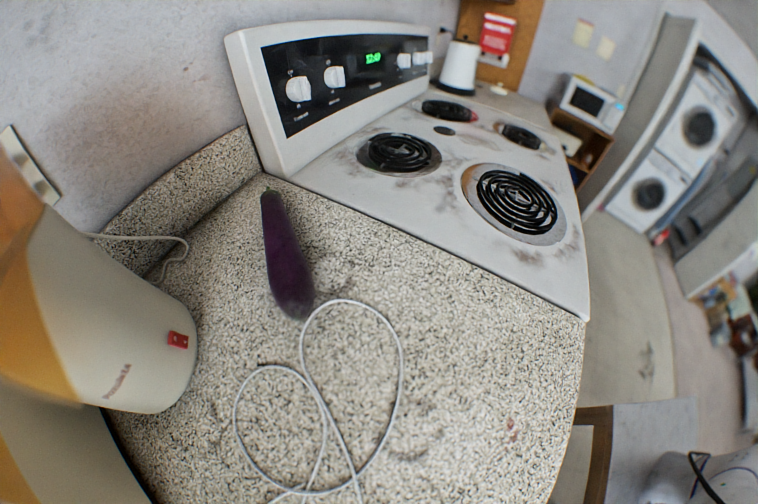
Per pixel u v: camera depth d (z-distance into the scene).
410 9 0.506
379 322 0.225
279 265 0.213
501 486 0.121
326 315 0.228
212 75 0.224
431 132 0.507
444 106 0.634
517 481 0.121
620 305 1.119
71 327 0.059
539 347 0.203
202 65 0.202
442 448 0.150
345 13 0.345
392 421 0.164
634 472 0.118
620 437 0.171
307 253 0.275
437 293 0.246
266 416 0.162
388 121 0.539
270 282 0.208
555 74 1.187
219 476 0.118
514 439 0.147
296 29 0.238
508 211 0.330
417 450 0.150
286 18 0.257
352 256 0.274
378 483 0.132
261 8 0.212
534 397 0.171
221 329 0.209
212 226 0.301
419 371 0.195
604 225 1.645
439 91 0.763
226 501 0.103
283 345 0.206
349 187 0.362
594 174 1.411
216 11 0.165
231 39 0.191
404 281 0.255
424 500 0.121
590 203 1.411
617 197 1.598
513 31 0.736
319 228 0.300
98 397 0.072
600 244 1.484
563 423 0.148
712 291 0.764
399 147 0.449
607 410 0.219
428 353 0.206
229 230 0.296
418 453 0.148
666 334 0.904
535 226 0.309
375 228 0.302
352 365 0.198
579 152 1.470
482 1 0.695
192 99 0.219
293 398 0.175
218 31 0.188
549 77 1.235
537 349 0.202
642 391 0.713
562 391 0.170
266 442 0.147
